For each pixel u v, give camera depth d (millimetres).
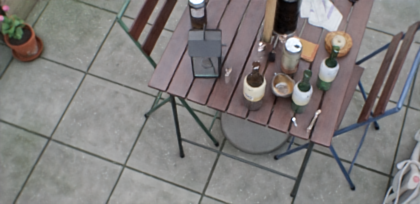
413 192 1781
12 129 2507
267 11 1721
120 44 2718
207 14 1919
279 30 1858
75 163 2436
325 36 1882
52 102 2570
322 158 2456
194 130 2512
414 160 1875
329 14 1918
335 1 1949
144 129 2512
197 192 2382
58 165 2431
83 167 2428
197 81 1799
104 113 2547
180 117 2541
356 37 1881
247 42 1868
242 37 1877
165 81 1798
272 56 1811
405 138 2503
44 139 2486
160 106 2346
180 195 2374
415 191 1771
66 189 2382
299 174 2124
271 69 1821
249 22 1906
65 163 2436
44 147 2471
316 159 2454
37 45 2702
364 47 2722
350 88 2087
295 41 1700
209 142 2486
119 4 2828
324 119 1741
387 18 2802
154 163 2438
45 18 2785
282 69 1797
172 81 1798
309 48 1847
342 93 1783
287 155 2461
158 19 1920
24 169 2421
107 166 2431
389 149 2478
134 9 2814
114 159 2446
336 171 2429
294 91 1646
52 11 2803
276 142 2441
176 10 2814
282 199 2370
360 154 2466
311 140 1708
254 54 1847
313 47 1849
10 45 2540
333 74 1682
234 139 2447
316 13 1918
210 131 2510
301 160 2451
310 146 1870
